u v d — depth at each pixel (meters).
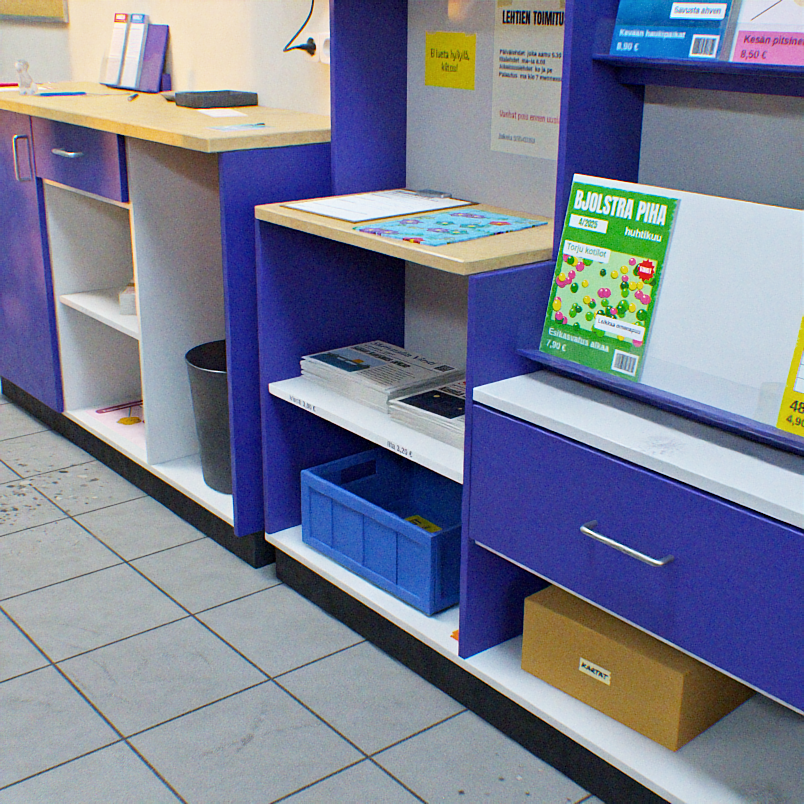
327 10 2.581
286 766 1.928
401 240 1.939
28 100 2.940
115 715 2.059
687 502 1.551
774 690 1.501
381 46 2.329
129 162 2.618
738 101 1.792
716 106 1.825
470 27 2.217
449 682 2.114
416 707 2.090
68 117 2.706
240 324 2.386
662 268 1.728
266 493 2.454
